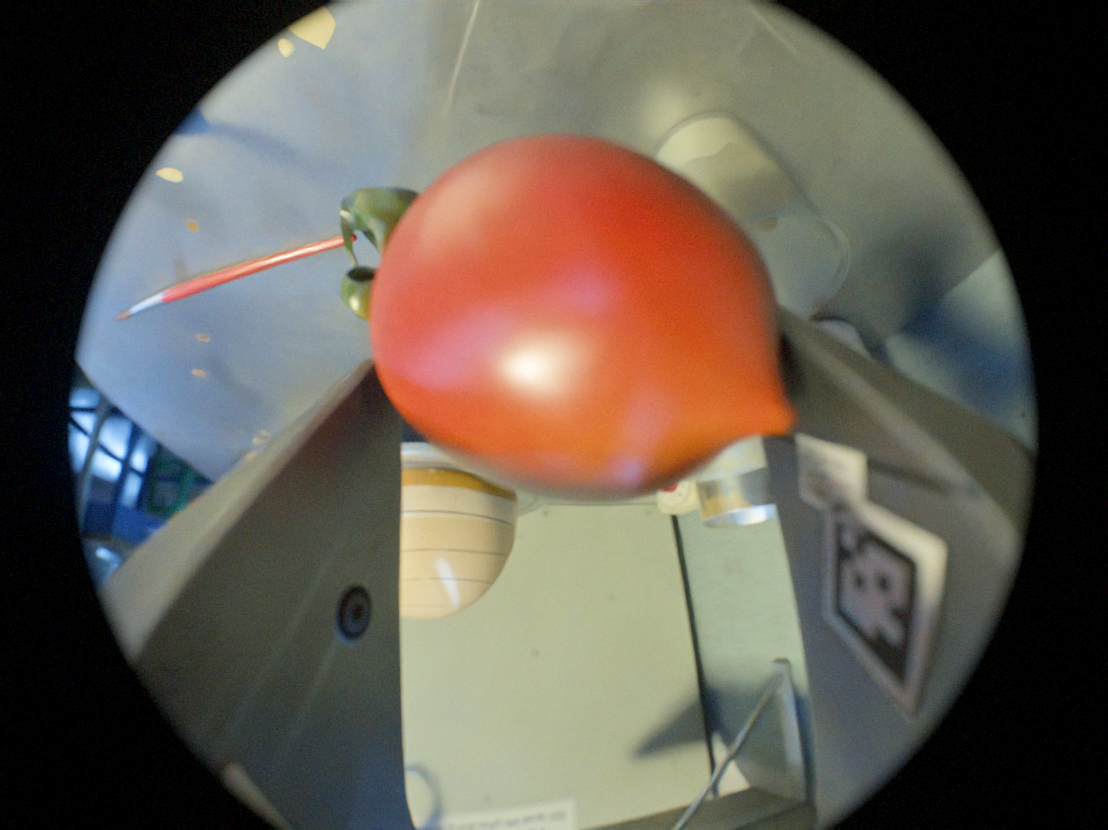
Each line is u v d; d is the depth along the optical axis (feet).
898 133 0.571
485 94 0.531
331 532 0.191
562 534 2.055
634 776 1.666
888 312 1.017
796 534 0.194
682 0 0.426
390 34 0.444
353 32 0.433
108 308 0.774
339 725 0.177
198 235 0.669
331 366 1.083
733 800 1.427
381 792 0.195
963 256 0.820
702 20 0.449
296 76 0.469
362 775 0.184
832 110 0.552
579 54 0.491
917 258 0.837
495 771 1.561
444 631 1.747
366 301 0.251
